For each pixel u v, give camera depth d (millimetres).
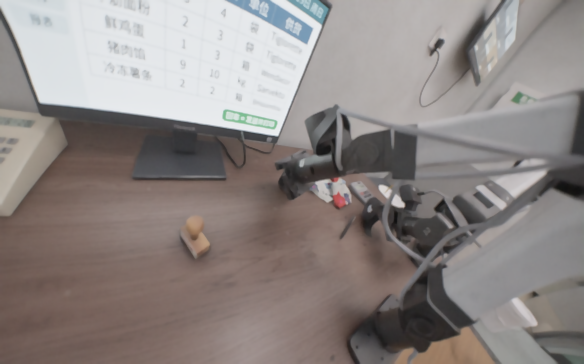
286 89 377
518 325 1079
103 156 335
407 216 422
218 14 243
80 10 173
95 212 253
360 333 264
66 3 162
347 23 483
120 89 255
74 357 135
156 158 380
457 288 178
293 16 282
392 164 202
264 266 308
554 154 96
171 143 439
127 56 231
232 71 309
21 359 115
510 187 272
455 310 176
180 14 225
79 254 204
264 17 268
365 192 667
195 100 318
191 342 193
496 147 114
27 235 184
